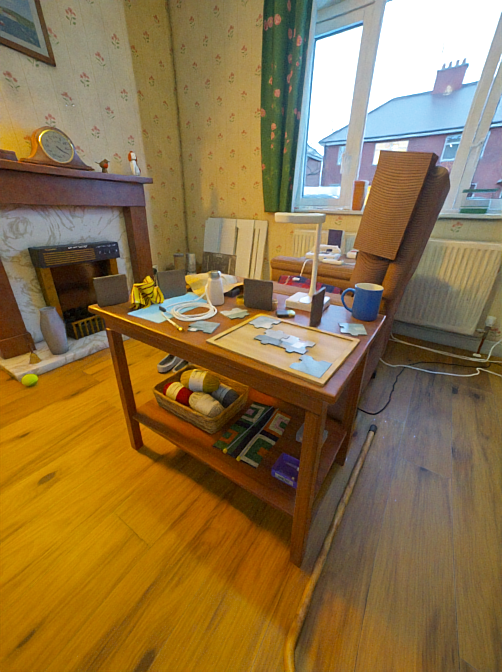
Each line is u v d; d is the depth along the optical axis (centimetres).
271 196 229.6
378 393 153.3
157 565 78.4
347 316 86.2
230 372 67.2
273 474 84.3
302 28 183.0
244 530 87.0
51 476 102.7
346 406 99.4
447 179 82.8
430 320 200.4
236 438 97.8
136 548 82.0
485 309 191.3
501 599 75.1
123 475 103.5
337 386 52.6
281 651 64.7
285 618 69.4
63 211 182.2
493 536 88.4
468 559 82.4
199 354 71.3
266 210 242.0
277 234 256.2
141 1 224.9
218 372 69.5
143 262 230.7
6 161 143.2
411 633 68.3
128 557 80.0
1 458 109.7
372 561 80.6
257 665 62.9
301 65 191.2
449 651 66.4
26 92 158.9
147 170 258.2
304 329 75.6
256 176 248.5
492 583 77.9
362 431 126.9
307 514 69.0
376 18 185.1
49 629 67.8
